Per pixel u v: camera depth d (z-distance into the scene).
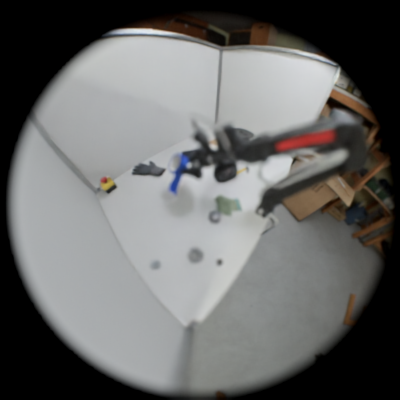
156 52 0.296
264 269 0.989
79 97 0.229
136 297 0.205
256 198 0.488
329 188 0.798
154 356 0.094
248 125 0.803
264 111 0.644
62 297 0.067
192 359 0.539
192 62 0.441
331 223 1.234
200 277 0.314
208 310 0.258
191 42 0.335
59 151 0.271
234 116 0.824
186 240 0.383
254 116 0.719
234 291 0.891
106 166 0.502
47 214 0.122
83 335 0.053
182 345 0.149
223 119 0.909
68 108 0.221
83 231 0.213
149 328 0.147
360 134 0.085
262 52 0.354
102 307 0.111
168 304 0.266
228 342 0.627
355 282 0.691
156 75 0.387
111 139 0.446
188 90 0.572
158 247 0.367
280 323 0.671
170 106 0.571
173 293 0.285
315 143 0.161
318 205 0.964
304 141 0.172
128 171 0.617
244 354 0.546
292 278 0.904
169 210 0.454
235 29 0.651
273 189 0.320
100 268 0.181
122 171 0.598
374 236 0.823
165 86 0.462
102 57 0.181
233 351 0.573
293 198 1.254
